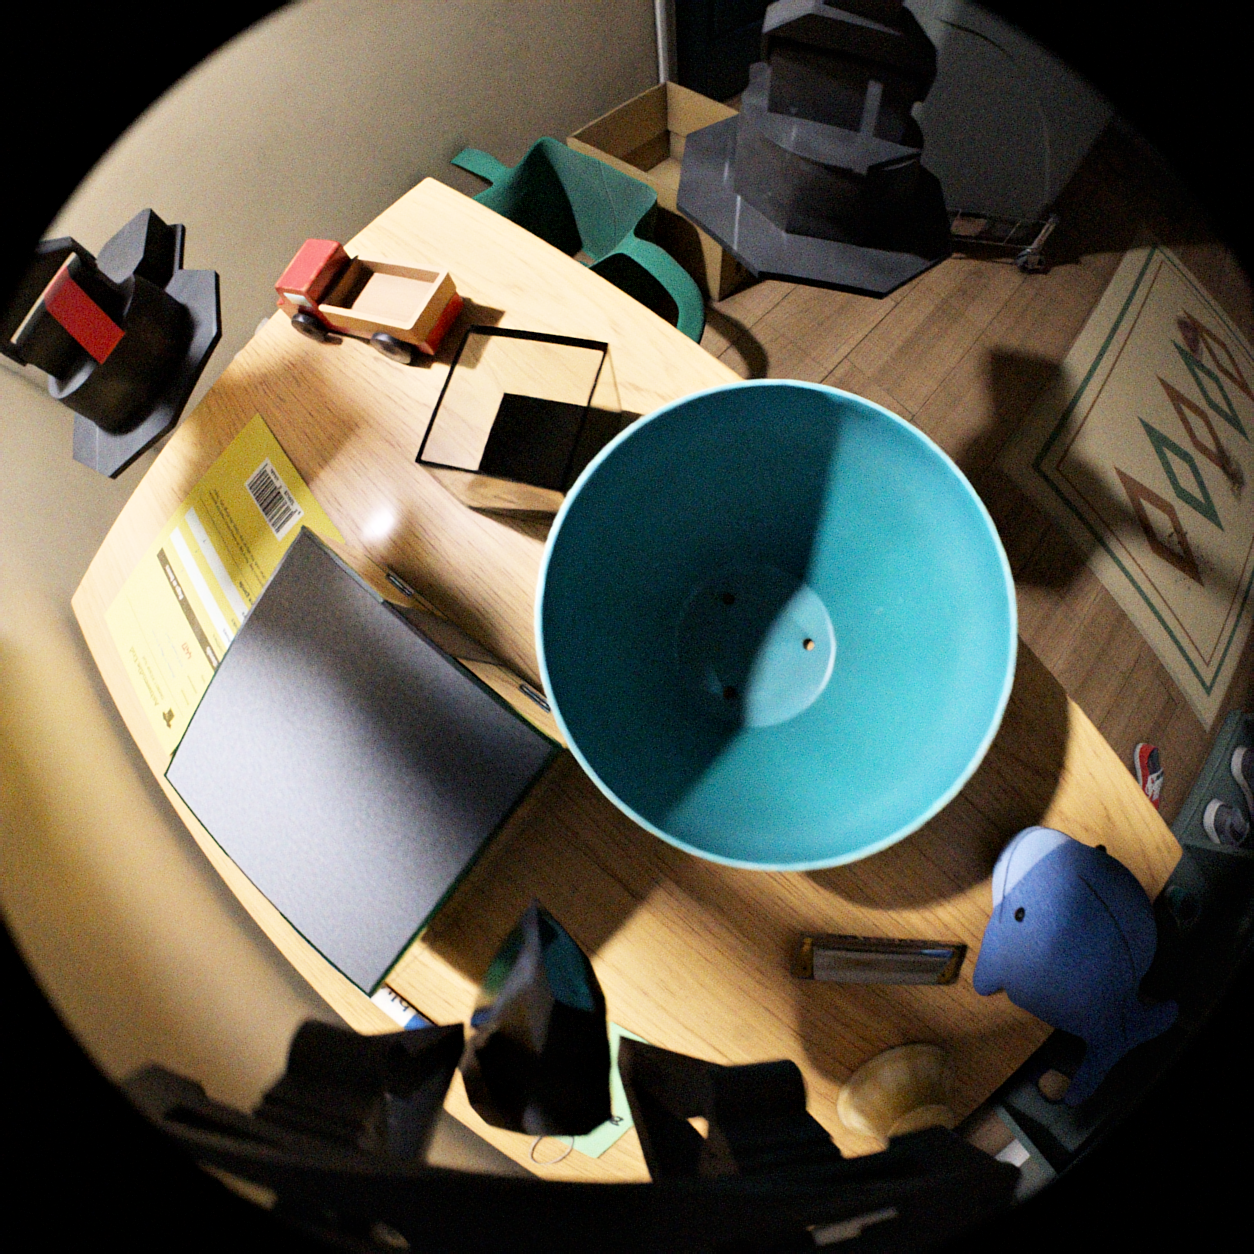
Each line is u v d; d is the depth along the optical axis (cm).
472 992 31.9
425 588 35.2
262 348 38.8
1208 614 100.4
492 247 38.2
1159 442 106.4
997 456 109.3
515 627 34.6
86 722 33.0
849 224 33.5
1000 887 27.7
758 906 31.7
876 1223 6.8
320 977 32.5
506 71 78.5
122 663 36.4
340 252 32.7
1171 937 85.6
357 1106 7.3
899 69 23.0
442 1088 11.9
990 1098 82.5
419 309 32.7
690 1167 10.2
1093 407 108.7
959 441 110.2
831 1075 29.7
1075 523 105.9
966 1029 29.4
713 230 36.2
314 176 71.0
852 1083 29.0
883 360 113.4
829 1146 7.5
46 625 34.4
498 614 34.7
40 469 45.2
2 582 31.0
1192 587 101.7
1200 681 98.8
